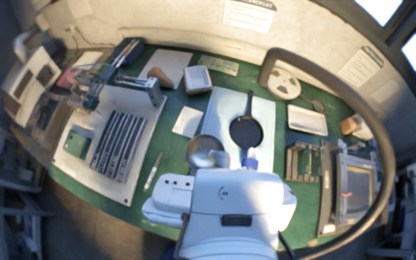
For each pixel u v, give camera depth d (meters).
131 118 0.441
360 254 0.901
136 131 0.427
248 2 0.415
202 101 0.541
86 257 0.624
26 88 0.289
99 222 0.825
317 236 0.374
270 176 0.098
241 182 0.092
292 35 0.498
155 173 0.415
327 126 0.593
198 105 0.531
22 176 0.453
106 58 0.624
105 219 0.852
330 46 0.475
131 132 0.418
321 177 0.478
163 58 0.608
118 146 0.397
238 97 0.571
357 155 0.541
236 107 0.551
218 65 0.623
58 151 0.349
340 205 0.374
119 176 0.363
